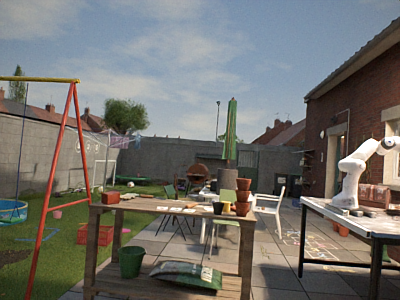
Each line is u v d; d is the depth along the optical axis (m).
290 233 5.097
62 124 2.643
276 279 3.002
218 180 4.142
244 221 1.870
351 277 3.178
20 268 2.712
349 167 2.189
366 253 4.165
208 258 3.449
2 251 3.097
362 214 2.165
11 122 5.730
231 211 2.117
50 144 7.130
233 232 4.591
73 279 2.607
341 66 5.496
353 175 2.174
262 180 11.519
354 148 5.513
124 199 2.247
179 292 1.979
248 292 1.850
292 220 6.345
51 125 7.074
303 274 3.195
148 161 11.959
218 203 2.014
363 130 5.187
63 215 5.114
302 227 3.108
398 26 3.673
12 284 2.385
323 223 6.282
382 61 4.628
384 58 4.566
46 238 3.720
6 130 5.608
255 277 3.014
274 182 11.313
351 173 2.178
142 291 1.948
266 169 11.526
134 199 2.333
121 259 2.120
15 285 2.372
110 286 1.979
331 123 6.868
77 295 2.320
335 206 2.180
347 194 2.193
